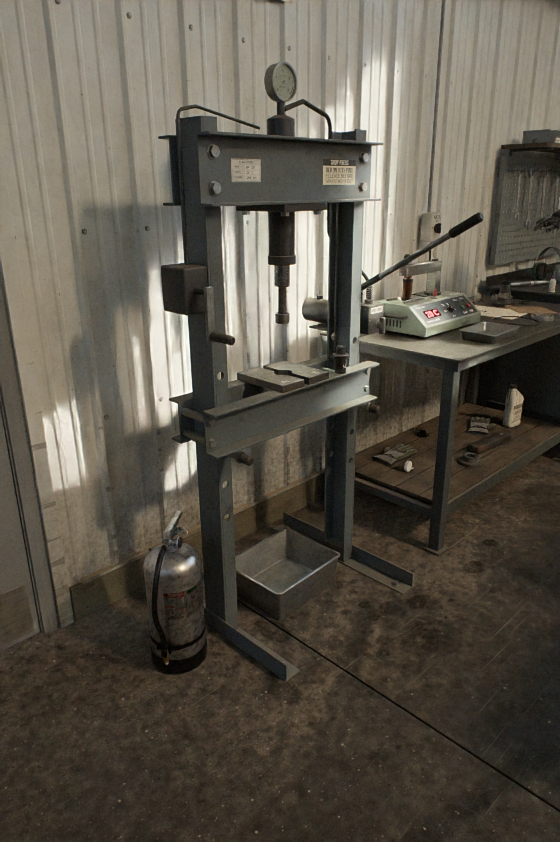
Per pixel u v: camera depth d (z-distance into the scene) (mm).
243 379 2123
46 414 2015
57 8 1741
